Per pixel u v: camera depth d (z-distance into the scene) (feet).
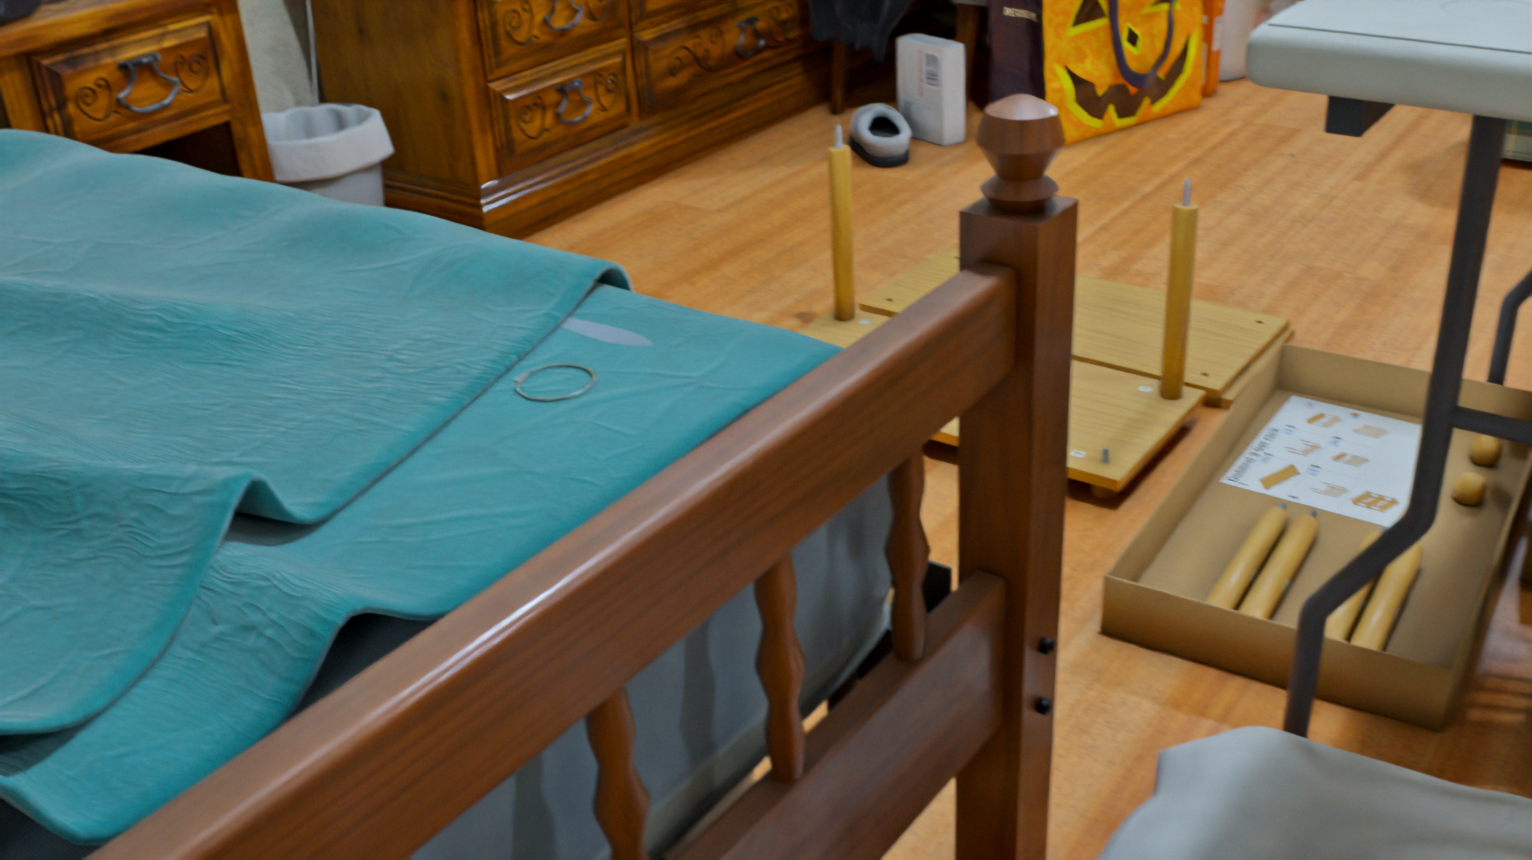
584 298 3.759
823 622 3.255
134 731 2.278
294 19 9.256
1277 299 7.653
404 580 2.621
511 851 2.552
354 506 2.889
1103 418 6.289
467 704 2.061
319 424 3.167
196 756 2.223
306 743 1.887
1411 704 4.616
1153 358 6.879
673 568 2.391
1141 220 8.784
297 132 8.781
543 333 3.538
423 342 3.523
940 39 10.154
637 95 9.745
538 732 2.207
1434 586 5.287
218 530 2.545
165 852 1.719
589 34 9.173
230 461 3.040
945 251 8.229
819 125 10.904
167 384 3.399
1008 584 3.585
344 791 1.904
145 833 1.749
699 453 2.516
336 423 3.164
